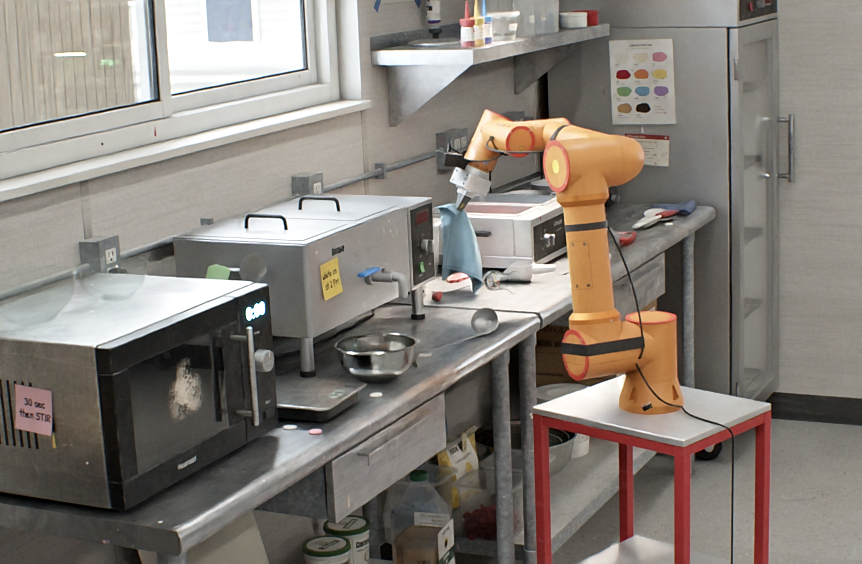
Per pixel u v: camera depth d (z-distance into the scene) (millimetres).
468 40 4308
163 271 3561
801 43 5610
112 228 3383
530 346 3997
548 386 4926
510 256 4340
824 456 5493
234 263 3399
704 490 5224
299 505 3070
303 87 4248
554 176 3607
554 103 5429
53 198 3199
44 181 3125
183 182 3612
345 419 3102
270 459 2880
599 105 5364
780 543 4740
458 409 5035
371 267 3555
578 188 3568
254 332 2933
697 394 3814
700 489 5235
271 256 3357
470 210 4552
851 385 5797
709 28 5150
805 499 5093
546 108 5563
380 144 4465
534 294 4090
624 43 5280
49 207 3190
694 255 5336
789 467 5401
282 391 3180
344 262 3467
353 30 4319
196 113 3759
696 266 5341
